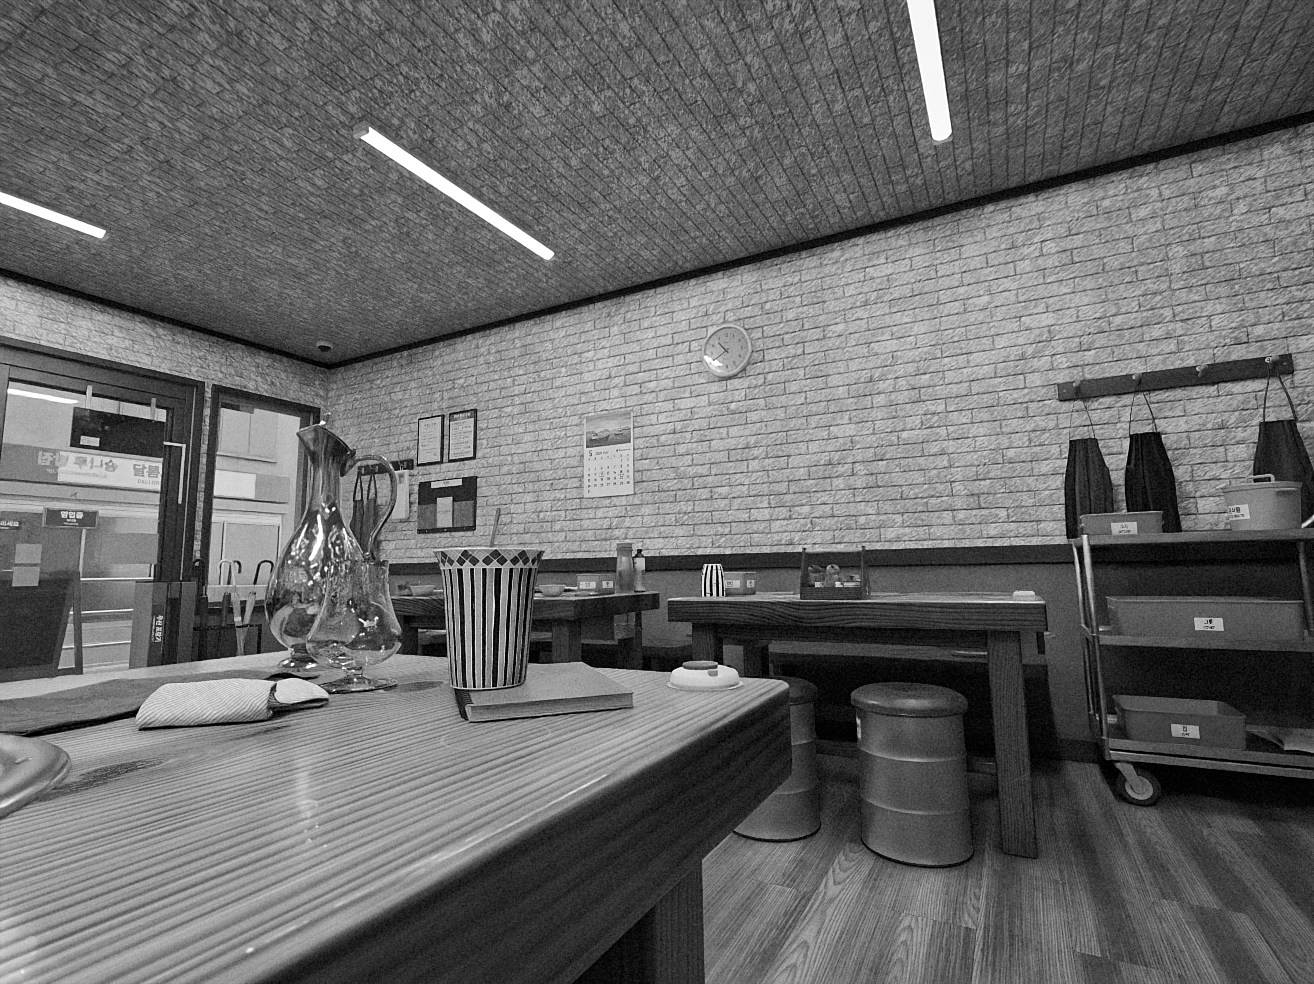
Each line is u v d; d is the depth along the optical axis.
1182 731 2.191
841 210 3.188
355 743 0.392
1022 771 1.838
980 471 2.982
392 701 0.521
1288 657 2.423
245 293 4.008
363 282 3.884
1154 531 2.267
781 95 2.407
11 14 2.009
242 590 5.881
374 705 0.506
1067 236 2.915
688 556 3.625
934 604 1.935
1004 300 3.006
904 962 1.344
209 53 2.171
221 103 2.401
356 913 0.200
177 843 0.248
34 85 2.298
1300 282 2.514
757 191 3.016
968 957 1.358
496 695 0.476
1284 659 2.428
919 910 1.547
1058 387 2.851
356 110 2.448
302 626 0.686
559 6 2.013
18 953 0.177
